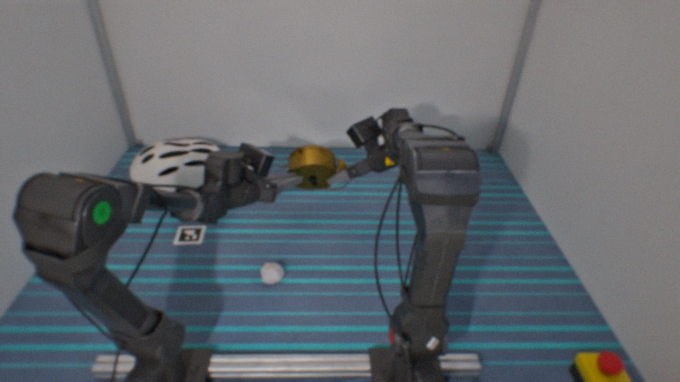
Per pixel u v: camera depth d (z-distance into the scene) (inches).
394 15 48.55
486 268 40.39
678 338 28.51
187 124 55.61
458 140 23.17
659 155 30.29
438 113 55.61
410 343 25.17
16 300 35.72
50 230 17.38
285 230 43.94
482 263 40.91
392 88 53.51
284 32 49.31
